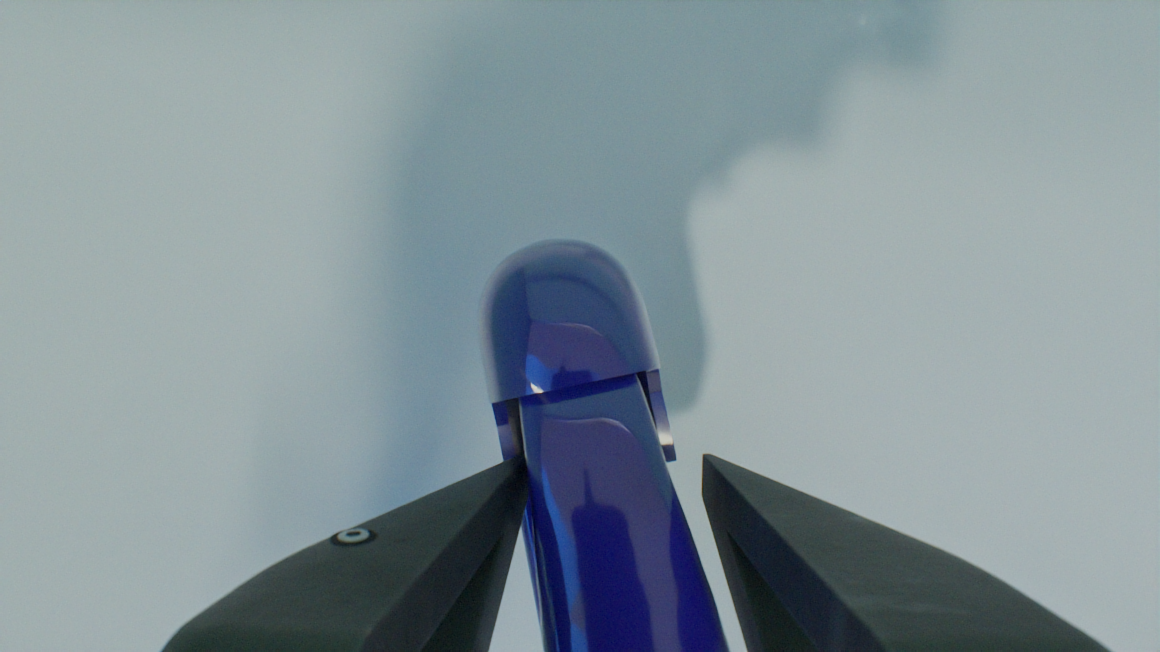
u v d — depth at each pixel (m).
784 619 0.109
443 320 0.253
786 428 0.232
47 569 0.261
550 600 0.119
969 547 0.220
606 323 0.134
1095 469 0.218
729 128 0.248
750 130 0.246
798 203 0.241
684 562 0.121
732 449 0.233
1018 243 0.229
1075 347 0.223
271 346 0.261
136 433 0.264
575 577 0.120
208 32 0.282
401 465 0.248
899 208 0.236
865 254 0.236
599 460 0.126
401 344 0.254
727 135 0.247
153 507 0.259
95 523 0.261
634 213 0.248
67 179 0.281
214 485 0.257
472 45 0.265
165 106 0.280
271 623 0.072
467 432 0.247
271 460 0.255
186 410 0.262
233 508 0.255
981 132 0.236
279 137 0.272
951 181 0.235
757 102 0.247
